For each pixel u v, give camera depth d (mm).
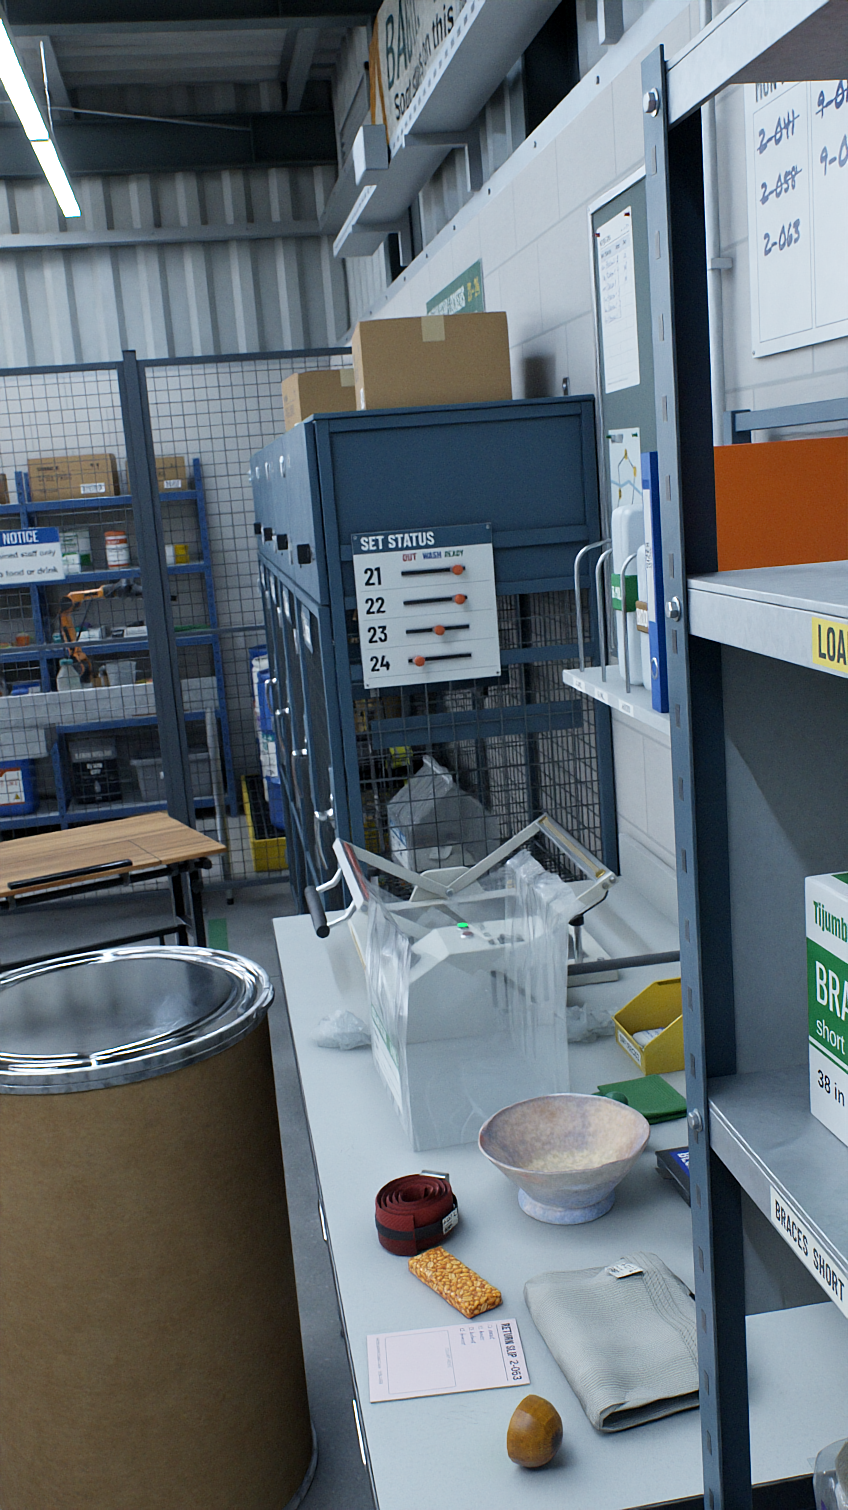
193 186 7642
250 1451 2356
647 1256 1455
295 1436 2469
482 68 3094
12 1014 2378
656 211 883
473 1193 1681
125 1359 2224
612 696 1790
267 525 4632
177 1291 2234
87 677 6114
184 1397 2266
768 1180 881
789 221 1830
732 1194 1037
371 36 5316
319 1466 2560
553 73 3297
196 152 7572
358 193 6745
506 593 2855
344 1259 1560
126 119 7432
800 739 988
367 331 3008
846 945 868
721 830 983
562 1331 1348
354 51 6562
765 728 983
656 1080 1917
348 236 5078
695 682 961
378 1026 1963
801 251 1805
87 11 5191
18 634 7520
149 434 5605
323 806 3433
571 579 2872
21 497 7224
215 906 6075
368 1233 1610
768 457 1420
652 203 889
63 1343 2220
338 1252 1575
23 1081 2123
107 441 7673
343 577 2804
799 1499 1179
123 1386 2232
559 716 2939
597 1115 1703
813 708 986
